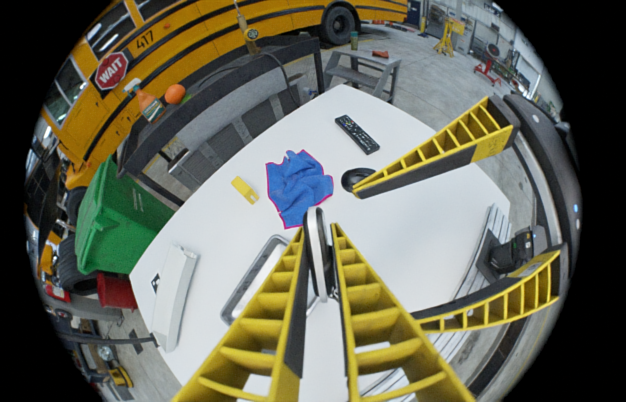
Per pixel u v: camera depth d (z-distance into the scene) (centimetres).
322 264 8.5
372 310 5.4
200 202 51.1
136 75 93.4
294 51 50.4
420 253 35.0
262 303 5.6
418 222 38.1
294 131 56.9
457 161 7.2
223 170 54.9
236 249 42.8
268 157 53.6
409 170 8.2
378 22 443.8
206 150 60.5
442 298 29.0
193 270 41.9
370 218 40.8
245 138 70.5
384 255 36.6
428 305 29.3
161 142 42.5
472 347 52.1
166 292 37.5
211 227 46.6
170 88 47.0
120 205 53.9
